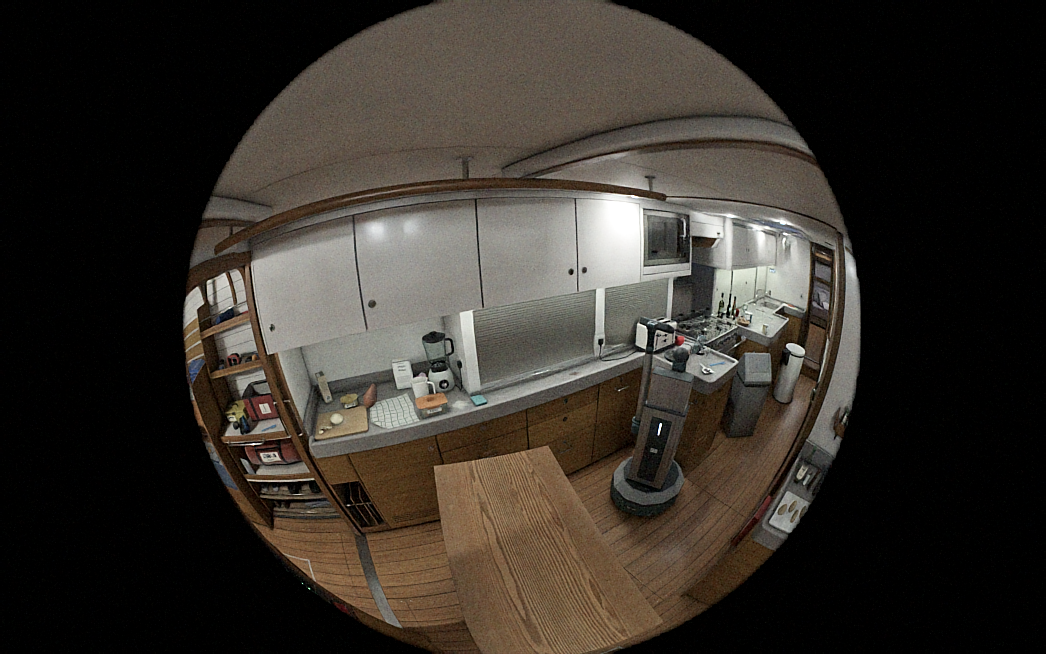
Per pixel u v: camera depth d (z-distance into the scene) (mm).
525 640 386
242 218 333
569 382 1894
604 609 486
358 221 1107
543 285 1608
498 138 465
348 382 1874
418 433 1521
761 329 2502
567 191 1515
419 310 1351
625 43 126
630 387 2228
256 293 934
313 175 419
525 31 124
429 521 1806
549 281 1618
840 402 578
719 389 1819
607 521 1765
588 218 1619
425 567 1386
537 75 214
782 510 568
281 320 1035
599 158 479
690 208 2022
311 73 84
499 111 324
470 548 769
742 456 2021
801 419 2107
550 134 450
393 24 71
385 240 1191
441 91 233
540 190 1447
